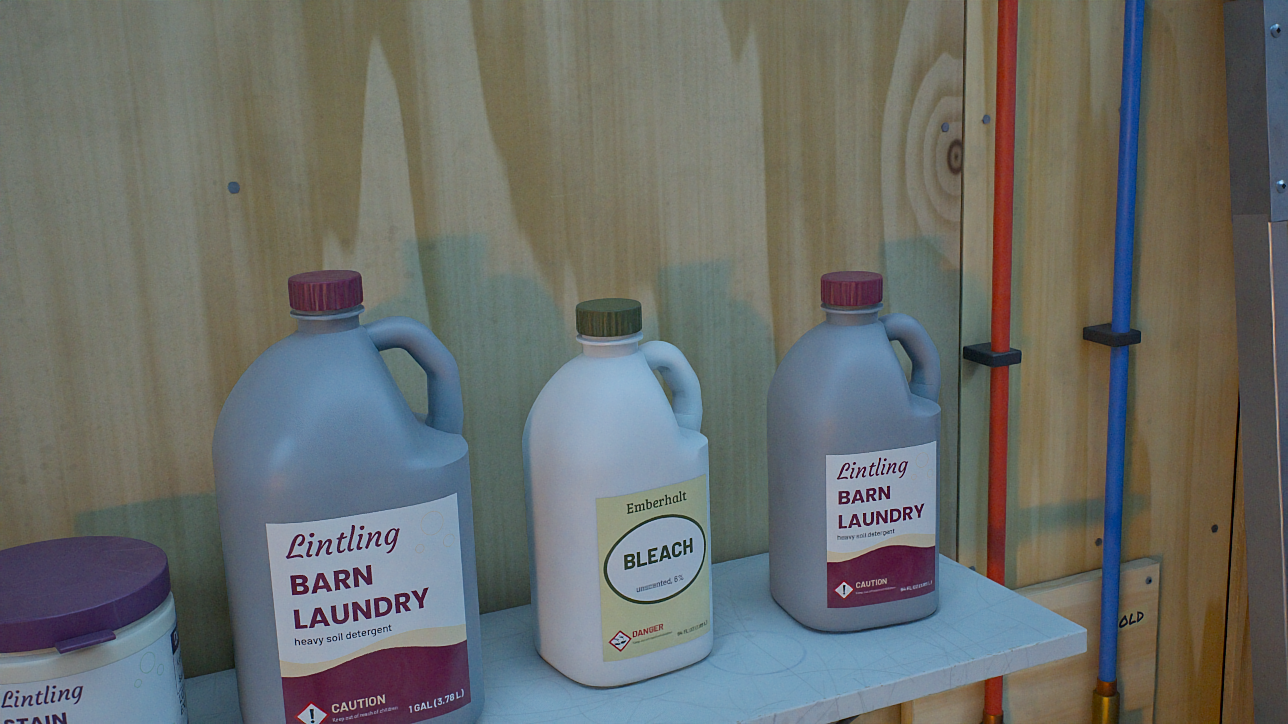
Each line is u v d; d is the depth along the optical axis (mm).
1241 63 1243
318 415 856
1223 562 1474
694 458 981
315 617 866
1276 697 1301
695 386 1024
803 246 1185
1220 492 1453
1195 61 1328
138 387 979
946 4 1199
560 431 960
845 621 1053
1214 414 1427
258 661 881
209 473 1011
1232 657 1493
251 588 870
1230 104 1259
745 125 1140
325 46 989
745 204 1154
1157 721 1478
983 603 1103
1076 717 1397
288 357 881
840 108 1174
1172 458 1415
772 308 1184
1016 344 1302
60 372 956
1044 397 1329
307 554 857
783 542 1081
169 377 987
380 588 876
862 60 1175
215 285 988
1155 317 1369
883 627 1067
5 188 921
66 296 949
